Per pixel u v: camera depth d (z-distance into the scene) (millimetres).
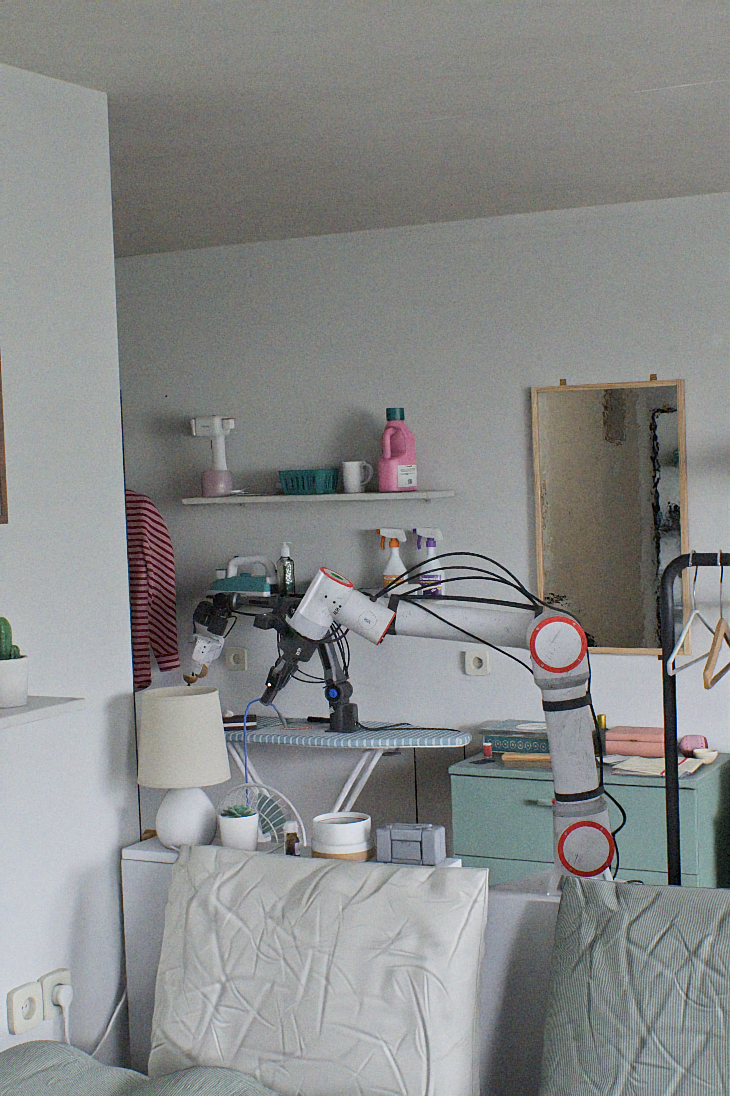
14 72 3029
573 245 5109
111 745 3271
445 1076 2708
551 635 3422
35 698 2923
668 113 3686
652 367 5019
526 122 3731
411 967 2748
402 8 2733
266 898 2907
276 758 5718
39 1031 3067
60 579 3136
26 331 3054
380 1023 2748
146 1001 3239
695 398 4964
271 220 5125
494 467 5277
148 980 3234
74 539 3174
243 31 2842
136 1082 2715
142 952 3236
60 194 3145
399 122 3679
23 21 2721
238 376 5692
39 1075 2692
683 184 4709
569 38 2975
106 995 3248
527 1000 2865
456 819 4933
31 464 3064
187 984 2927
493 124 3740
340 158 4099
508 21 2841
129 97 3322
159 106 3417
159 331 5829
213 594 5623
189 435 5798
